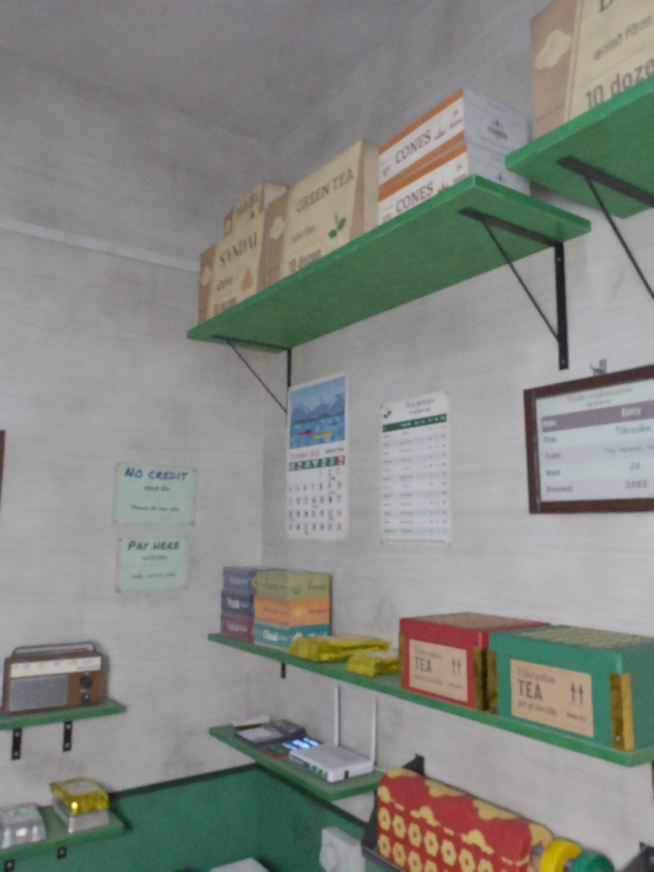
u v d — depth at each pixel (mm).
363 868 1636
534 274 1369
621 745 930
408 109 1732
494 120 1240
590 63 967
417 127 1304
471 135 1204
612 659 951
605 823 1156
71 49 1870
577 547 1241
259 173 2294
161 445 2005
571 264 1299
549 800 1247
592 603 1208
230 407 2143
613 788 1149
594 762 1181
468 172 1186
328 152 2019
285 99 2082
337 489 1841
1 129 1847
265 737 1790
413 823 1330
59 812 1668
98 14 1742
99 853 1794
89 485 1878
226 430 2127
